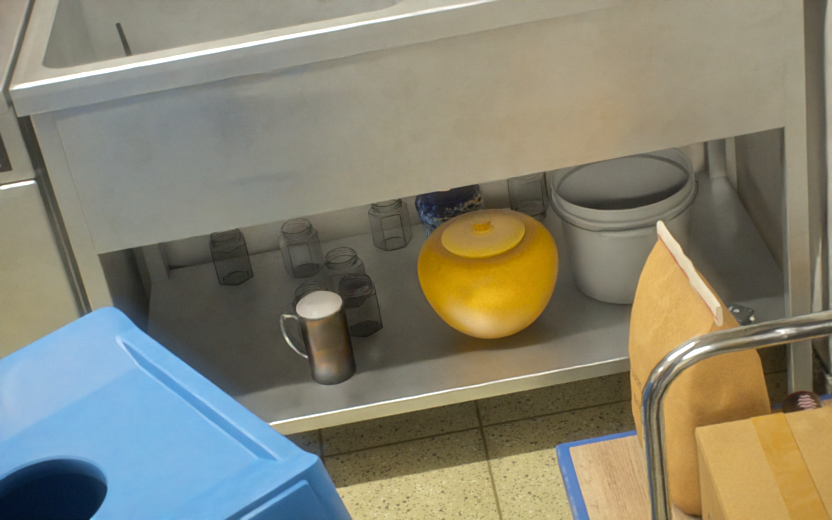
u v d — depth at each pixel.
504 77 2.342
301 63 2.290
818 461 2.020
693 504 2.310
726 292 2.773
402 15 2.269
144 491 1.552
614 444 2.514
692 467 2.266
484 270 2.626
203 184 2.384
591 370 2.661
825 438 2.056
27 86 2.265
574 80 2.356
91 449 1.624
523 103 2.367
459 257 2.662
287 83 2.311
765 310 2.708
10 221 2.421
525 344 2.733
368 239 3.121
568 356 2.683
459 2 2.273
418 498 2.735
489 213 2.747
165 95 2.301
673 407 2.237
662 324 2.266
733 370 2.197
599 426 2.826
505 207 3.183
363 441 2.895
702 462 2.099
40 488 1.848
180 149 2.349
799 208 2.534
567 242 2.803
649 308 2.314
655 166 2.864
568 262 2.936
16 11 2.527
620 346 2.685
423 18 2.273
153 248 3.070
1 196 2.397
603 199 2.917
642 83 2.370
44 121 2.320
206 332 2.923
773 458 2.036
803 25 2.365
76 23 2.654
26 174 2.382
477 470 2.775
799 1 2.343
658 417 1.596
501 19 2.286
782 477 2.003
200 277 3.096
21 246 2.446
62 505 1.876
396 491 2.760
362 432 2.919
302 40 2.271
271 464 1.535
